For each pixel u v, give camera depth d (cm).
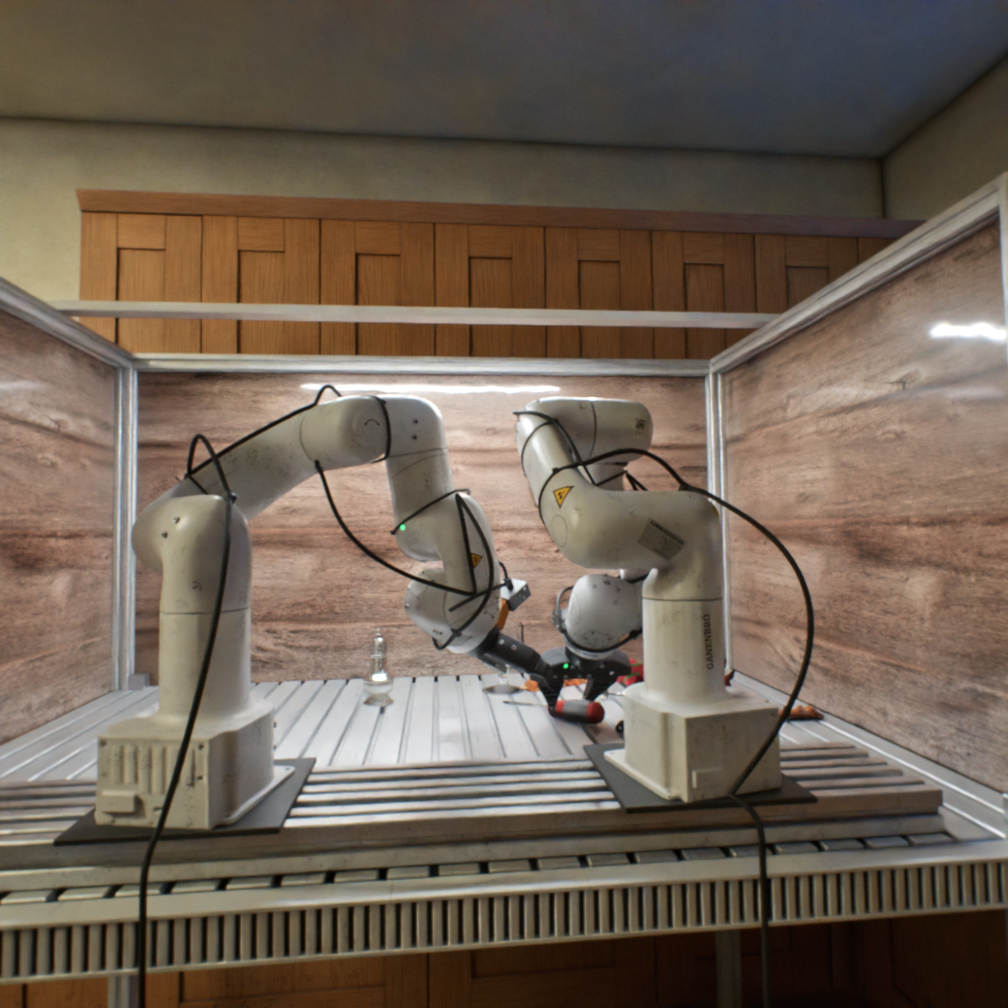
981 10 163.6
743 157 224.4
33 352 103.9
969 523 77.1
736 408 136.7
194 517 61.7
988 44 175.3
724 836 61.3
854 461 98.2
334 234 177.9
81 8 159.0
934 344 82.2
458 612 78.7
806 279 192.2
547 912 55.2
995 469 73.4
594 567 66.4
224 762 57.9
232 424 134.8
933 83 190.4
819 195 226.6
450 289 180.5
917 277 85.0
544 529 140.0
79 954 51.6
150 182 203.6
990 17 165.9
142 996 49.3
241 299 175.2
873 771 68.8
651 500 66.4
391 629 135.9
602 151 219.3
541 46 173.6
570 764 71.9
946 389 80.4
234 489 76.5
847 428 99.8
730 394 139.4
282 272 176.7
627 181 219.7
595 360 139.9
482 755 87.4
